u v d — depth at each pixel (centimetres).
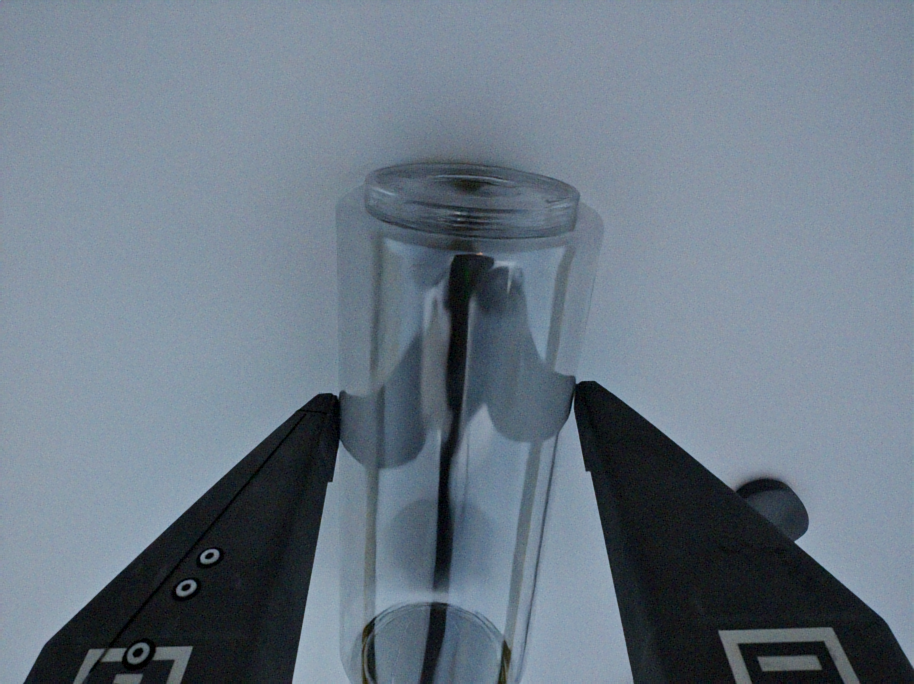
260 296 20.0
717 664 10.0
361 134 18.1
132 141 17.8
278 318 20.4
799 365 22.3
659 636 10.6
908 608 28.1
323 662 27.4
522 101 17.9
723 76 18.0
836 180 19.5
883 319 21.7
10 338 20.1
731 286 20.8
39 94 17.1
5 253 18.9
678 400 22.6
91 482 22.7
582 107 18.1
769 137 18.8
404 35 17.0
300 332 20.6
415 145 18.3
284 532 13.2
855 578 27.1
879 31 17.7
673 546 12.1
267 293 20.0
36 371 20.7
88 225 18.7
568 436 23.0
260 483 14.5
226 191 18.5
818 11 17.4
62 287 19.5
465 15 16.9
